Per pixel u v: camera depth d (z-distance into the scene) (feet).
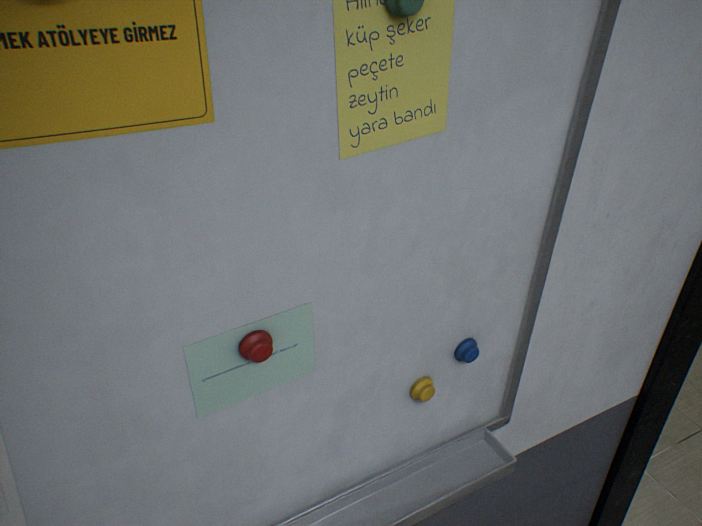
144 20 1.269
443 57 1.664
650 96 2.253
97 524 1.877
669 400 3.652
